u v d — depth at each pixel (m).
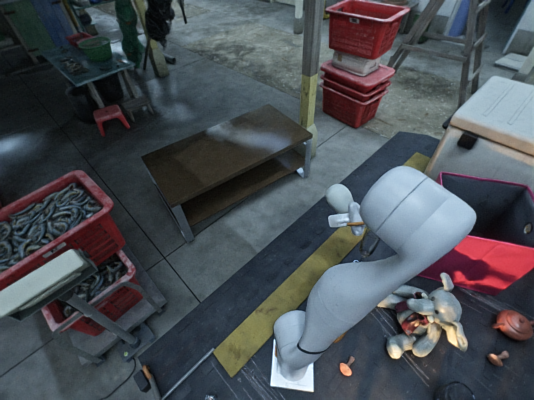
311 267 1.051
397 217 0.301
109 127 3.162
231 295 1.027
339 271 0.431
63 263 0.912
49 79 4.124
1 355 1.600
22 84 4.056
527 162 0.936
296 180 2.432
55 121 3.323
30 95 3.804
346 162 2.555
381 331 0.895
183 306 1.736
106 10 6.586
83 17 4.845
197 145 2.109
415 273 0.321
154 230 2.146
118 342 1.550
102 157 2.796
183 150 2.076
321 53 4.247
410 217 0.293
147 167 1.966
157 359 0.900
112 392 1.445
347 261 1.067
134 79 3.974
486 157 1.020
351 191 1.336
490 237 1.045
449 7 4.040
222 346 0.884
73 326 1.332
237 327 0.920
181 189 1.801
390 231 0.311
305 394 0.794
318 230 1.181
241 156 1.994
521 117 0.977
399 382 0.801
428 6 2.705
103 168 2.679
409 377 0.808
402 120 2.954
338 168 2.507
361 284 0.383
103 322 1.237
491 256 0.823
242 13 5.857
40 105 3.598
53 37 4.523
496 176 1.030
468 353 0.840
